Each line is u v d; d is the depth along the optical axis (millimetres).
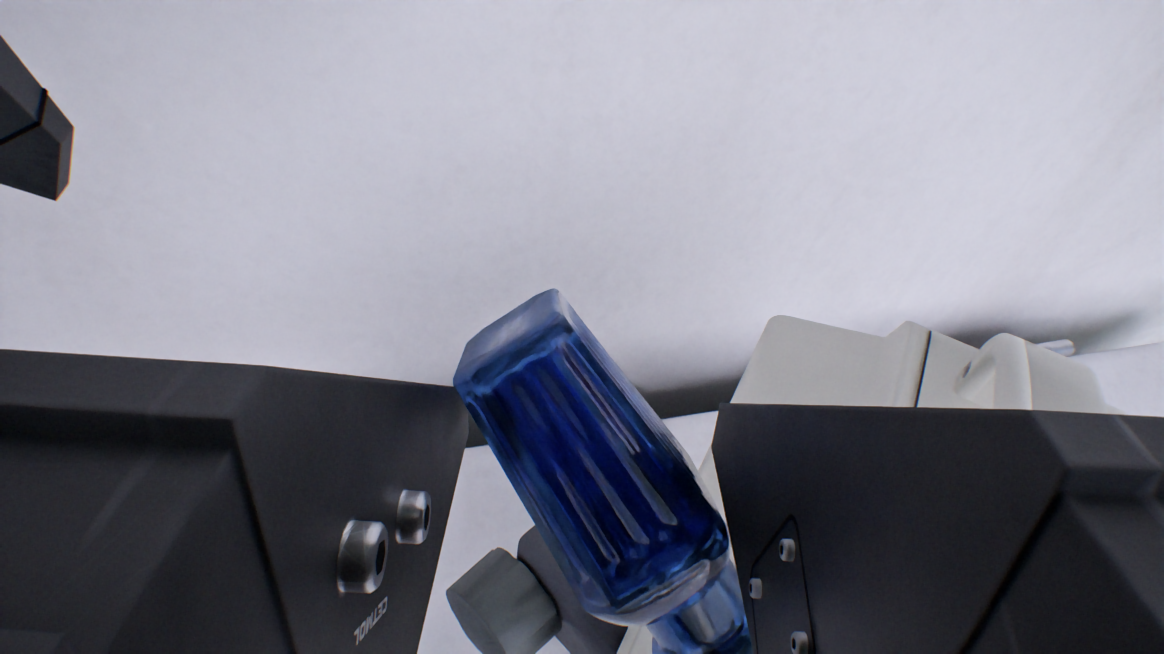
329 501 56
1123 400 453
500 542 341
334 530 58
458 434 124
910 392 194
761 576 99
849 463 71
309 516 52
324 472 54
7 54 97
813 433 82
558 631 218
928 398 192
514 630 204
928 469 55
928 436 56
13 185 105
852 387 212
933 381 196
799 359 223
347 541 60
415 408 87
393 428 76
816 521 79
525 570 212
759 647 97
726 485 123
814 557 79
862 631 65
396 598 82
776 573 92
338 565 59
